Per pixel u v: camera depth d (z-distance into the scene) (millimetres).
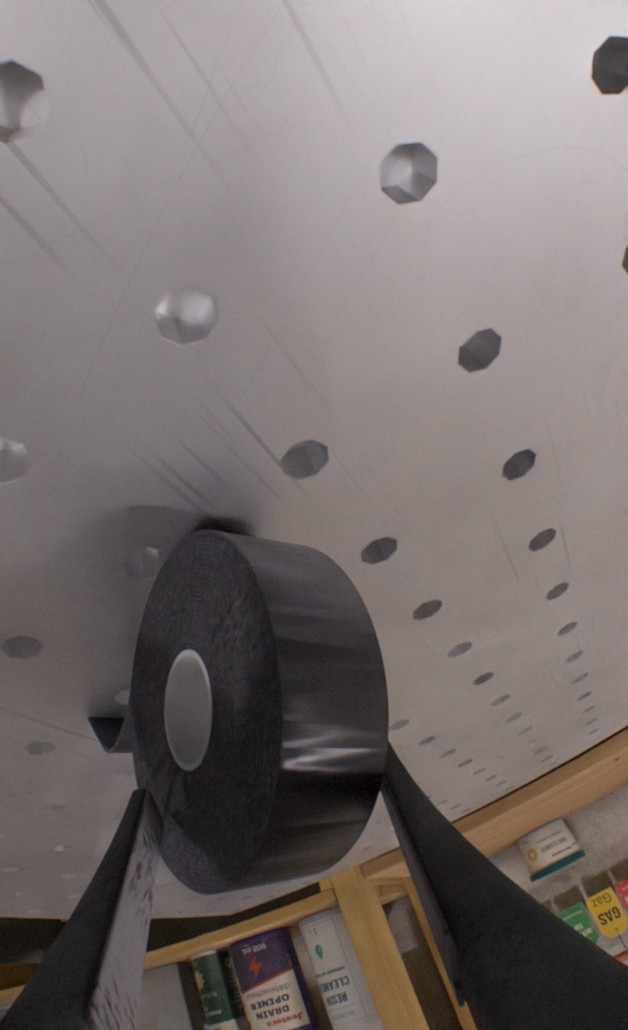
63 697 186
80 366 108
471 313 131
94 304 101
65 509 132
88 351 107
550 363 150
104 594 157
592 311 141
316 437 143
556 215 118
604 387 165
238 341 117
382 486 163
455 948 68
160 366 115
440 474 168
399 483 165
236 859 103
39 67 70
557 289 133
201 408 126
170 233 96
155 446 129
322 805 103
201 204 95
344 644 113
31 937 1137
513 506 192
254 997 744
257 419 133
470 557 206
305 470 153
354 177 100
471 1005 64
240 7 73
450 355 138
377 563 189
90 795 251
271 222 101
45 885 345
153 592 159
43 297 96
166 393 120
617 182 115
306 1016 716
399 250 113
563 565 236
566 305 137
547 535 220
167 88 79
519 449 172
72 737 207
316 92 86
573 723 455
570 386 159
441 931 72
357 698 109
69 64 71
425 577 205
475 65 89
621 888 856
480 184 108
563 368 153
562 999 54
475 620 243
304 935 781
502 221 115
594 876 923
